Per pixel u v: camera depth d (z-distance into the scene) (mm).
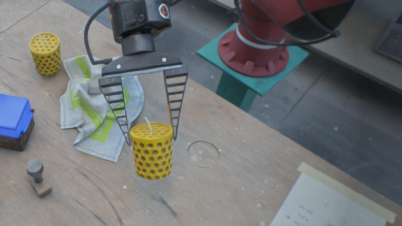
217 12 2389
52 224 705
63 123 835
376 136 1813
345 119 1878
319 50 1854
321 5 747
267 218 691
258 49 1099
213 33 2280
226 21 2336
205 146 785
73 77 911
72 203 727
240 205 708
